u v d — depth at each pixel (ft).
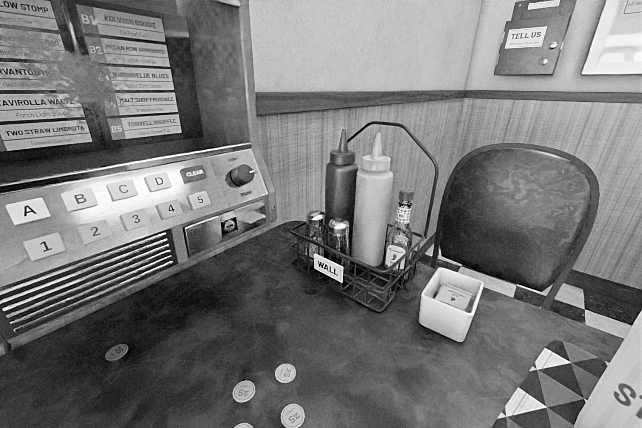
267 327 1.325
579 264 5.351
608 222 4.917
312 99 2.251
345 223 1.542
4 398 1.015
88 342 1.238
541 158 2.519
